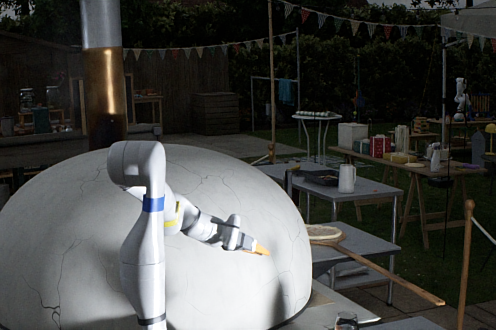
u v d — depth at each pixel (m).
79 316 2.299
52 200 2.446
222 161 2.592
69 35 16.687
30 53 12.133
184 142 13.886
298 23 18.692
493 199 8.370
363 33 22.535
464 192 6.595
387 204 8.312
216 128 14.582
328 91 16.185
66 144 7.488
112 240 2.271
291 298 2.456
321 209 8.207
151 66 14.669
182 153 2.594
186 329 2.271
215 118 14.537
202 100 14.463
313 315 2.516
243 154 12.187
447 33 8.401
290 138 13.811
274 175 5.631
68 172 2.563
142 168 1.401
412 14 22.782
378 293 5.515
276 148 12.692
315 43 15.790
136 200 2.330
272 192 2.545
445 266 6.029
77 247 2.299
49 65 12.283
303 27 18.422
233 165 2.588
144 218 1.438
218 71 15.083
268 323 2.392
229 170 2.526
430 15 23.023
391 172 10.101
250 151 12.471
